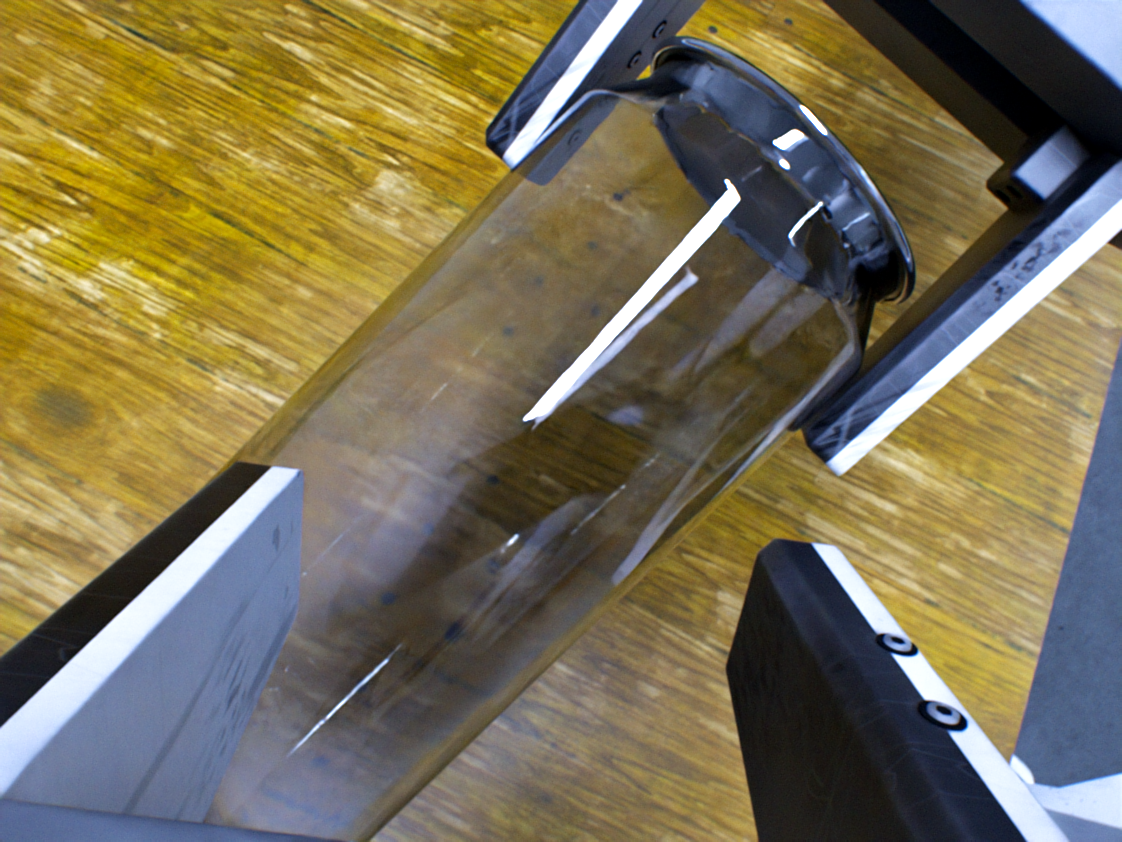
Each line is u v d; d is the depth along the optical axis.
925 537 0.361
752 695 0.089
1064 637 1.231
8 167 0.353
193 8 0.395
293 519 0.092
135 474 0.319
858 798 0.061
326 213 0.369
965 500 0.370
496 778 0.303
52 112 0.365
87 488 0.314
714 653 0.330
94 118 0.367
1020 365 0.399
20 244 0.342
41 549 0.305
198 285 0.348
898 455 0.373
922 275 0.408
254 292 0.351
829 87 0.440
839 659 0.071
